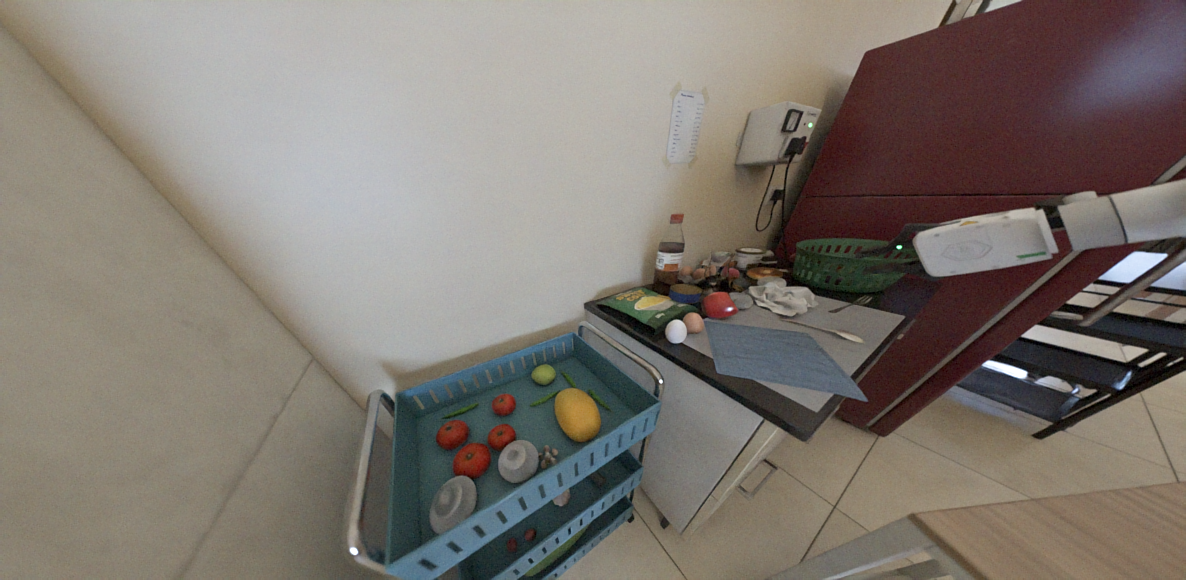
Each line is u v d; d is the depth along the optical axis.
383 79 0.324
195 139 0.275
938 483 0.887
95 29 0.223
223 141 0.285
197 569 0.188
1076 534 0.263
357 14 0.290
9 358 0.147
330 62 0.296
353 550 0.233
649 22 0.454
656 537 0.786
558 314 0.687
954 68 0.638
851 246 0.901
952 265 0.392
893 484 0.890
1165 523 0.268
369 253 0.404
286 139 0.307
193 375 0.238
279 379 0.337
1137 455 0.941
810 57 0.716
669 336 0.492
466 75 0.363
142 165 0.266
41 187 0.188
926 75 0.672
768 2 0.561
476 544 0.318
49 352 0.161
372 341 0.471
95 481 0.159
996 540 0.262
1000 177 0.636
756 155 0.712
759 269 0.842
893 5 0.799
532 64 0.396
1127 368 0.961
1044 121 0.573
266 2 0.258
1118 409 1.121
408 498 0.347
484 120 0.398
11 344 0.149
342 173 0.345
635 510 0.854
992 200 0.655
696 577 0.702
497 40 0.362
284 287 0.371
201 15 0.244
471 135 0.399
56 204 0.192
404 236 0.417
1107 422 1.067
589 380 0.606
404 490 0.345
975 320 0.738
